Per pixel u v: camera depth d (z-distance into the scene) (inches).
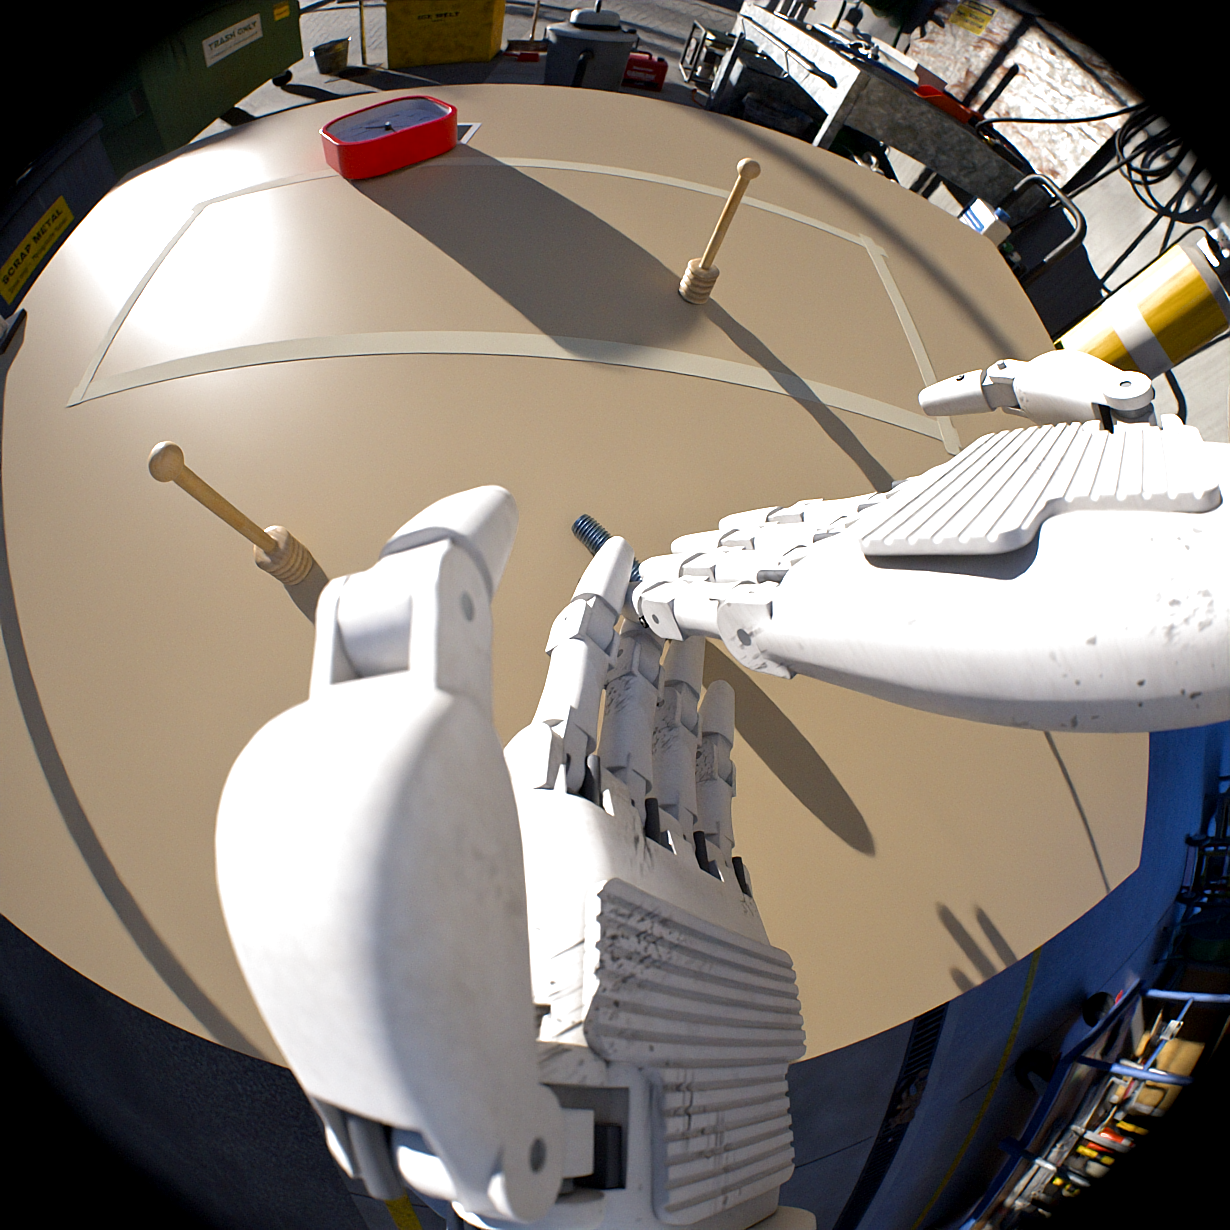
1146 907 45.60
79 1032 15.41
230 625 7.41
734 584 4.27
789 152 14.85
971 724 9.80
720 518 9.56
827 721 9.09
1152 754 51.37
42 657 6.03
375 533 8.29
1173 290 8.83
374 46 61.98
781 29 25.87
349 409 8.67
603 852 2.94
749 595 3.65
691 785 4.99
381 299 9.36
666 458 9.63
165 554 7.33
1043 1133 20.90
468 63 59.79
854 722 9.20
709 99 59.51
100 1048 16.04
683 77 70.24
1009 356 14.10
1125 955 42.46
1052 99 14.10
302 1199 17.17
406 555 1.99
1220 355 12.10
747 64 44.47
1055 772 10.18
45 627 6.18
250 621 7.51
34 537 6.37
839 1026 7.72
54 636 6.23
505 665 8.25
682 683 5.90
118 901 5.47
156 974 5.27
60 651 6.23
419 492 8.59
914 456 11.13
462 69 58.39
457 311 9.60
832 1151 29.26
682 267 11.11
